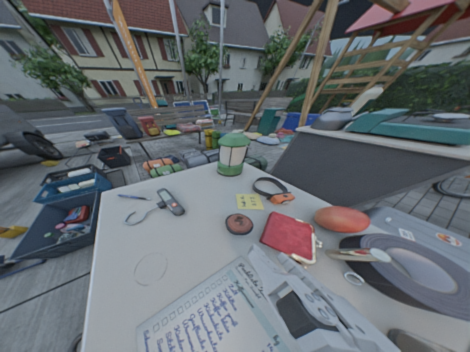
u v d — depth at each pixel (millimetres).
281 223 249
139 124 1717
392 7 1673
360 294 173
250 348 138
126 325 158
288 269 143
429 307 137
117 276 202
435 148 364
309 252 200
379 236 203
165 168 1315
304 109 1927
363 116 467
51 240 832
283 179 888
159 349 140
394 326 149
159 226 277
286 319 89
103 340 148
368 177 510
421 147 374
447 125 366
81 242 773
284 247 207
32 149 1726
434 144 389
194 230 265
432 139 381
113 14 1820
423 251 182
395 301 166
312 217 281
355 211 213
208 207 318
